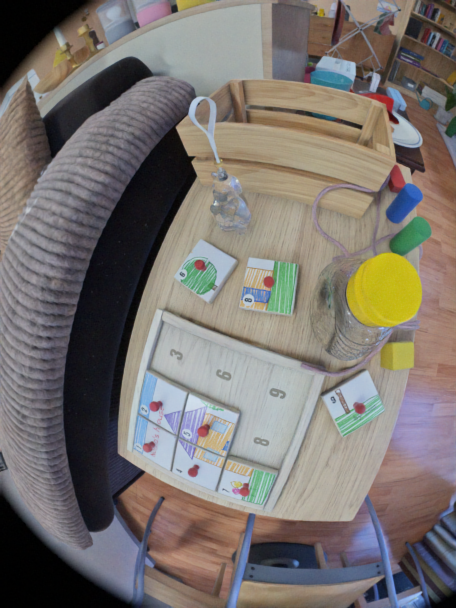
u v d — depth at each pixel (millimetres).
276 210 276
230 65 203
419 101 1282
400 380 222
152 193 230
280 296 234
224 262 243
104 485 141
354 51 1033
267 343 233
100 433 171
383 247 267
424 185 940
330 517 167
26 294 92
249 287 236
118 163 156
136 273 246
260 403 209
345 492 180
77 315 157
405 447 603
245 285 236
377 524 321
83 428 141
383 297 93
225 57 186
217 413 194
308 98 230
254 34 141
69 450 108
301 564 383
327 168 203
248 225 270
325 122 269
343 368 226
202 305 242
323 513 170
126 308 239
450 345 714
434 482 529
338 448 200
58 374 117
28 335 89
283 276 240
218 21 109
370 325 108
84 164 126
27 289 92
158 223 269
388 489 545
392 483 554
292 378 218
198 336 226
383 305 92
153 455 172
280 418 205
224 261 243
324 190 232
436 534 331
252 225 270
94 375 176
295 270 242
